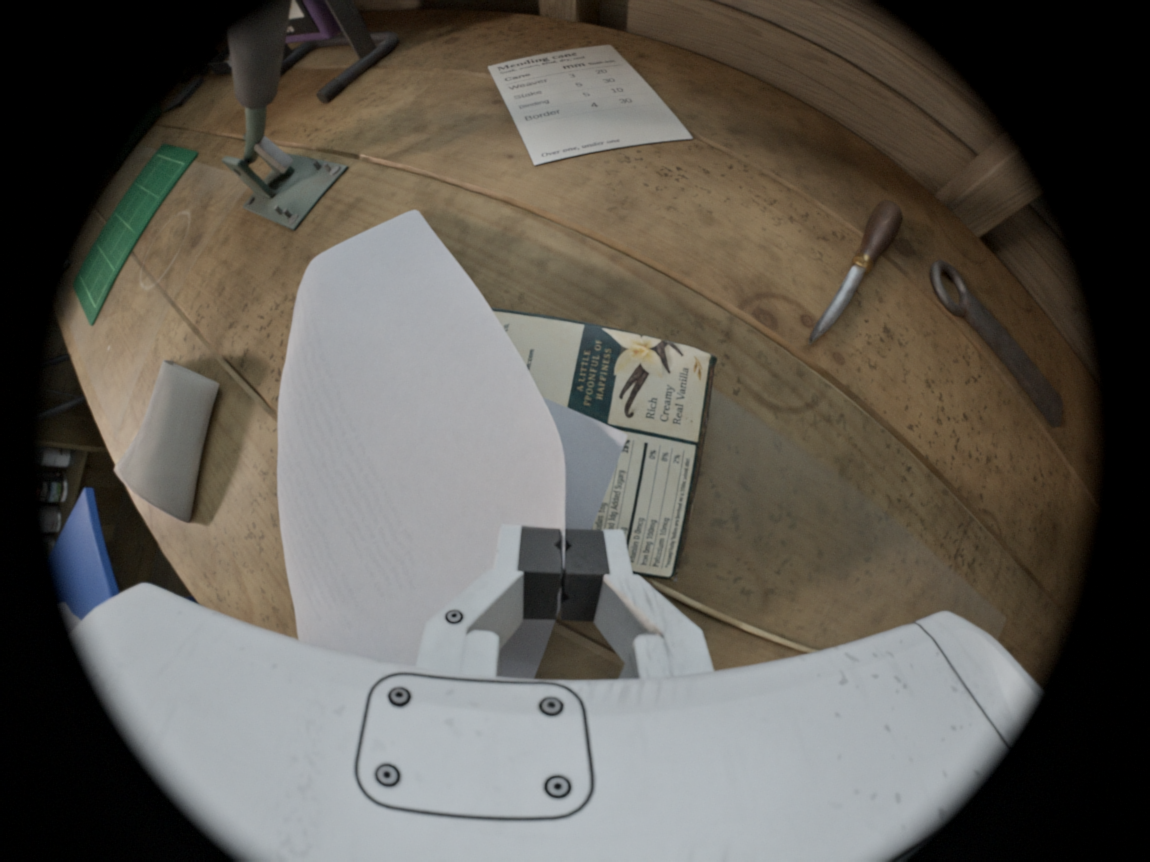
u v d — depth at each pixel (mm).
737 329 177
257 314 191
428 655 58
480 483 125
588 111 197
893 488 165
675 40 232
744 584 163
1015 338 171
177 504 162
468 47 219
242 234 202
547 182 192
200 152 229
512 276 185
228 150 223
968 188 160
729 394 174
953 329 174
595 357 138
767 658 158
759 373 175
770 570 164
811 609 160
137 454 149
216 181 216
